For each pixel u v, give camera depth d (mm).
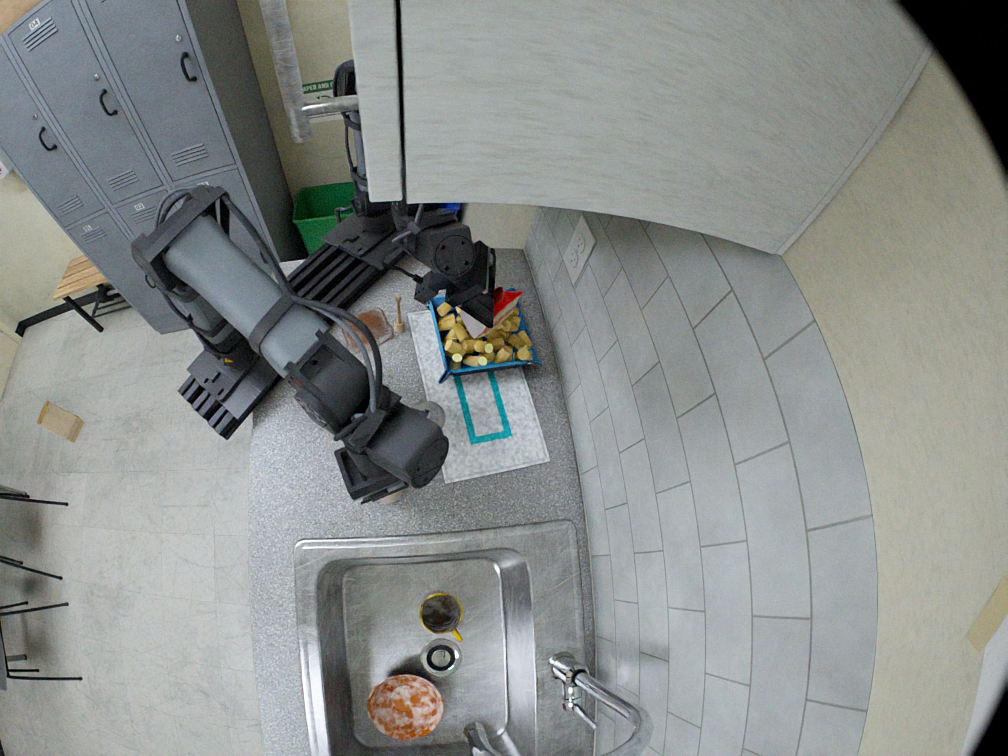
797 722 132
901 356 90
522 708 592
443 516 651
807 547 179
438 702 646
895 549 92
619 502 519
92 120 637
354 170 638
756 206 149
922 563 65
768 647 199
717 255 265
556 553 622
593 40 86
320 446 695
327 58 950
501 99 122
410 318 776
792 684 156
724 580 280
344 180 1566
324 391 325
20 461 1634
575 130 134
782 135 94
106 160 801
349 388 335
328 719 539
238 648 1357
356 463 461
